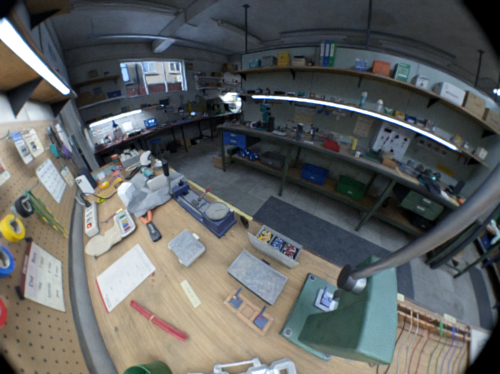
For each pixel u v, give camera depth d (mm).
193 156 3091
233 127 1835
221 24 1564
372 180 1365
